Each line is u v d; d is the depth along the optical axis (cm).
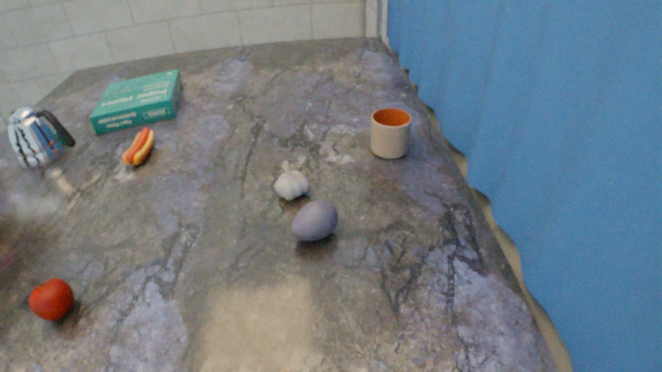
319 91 98.1
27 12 163.5
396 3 111.4
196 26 182.2
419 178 67.7
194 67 119.1
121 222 61.2
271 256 54.7
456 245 54.8
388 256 53.9
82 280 51.1
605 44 30.9
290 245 56.3
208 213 62.4
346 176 68.9
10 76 185.0
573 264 38.6
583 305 37.1
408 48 104.5
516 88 49.3
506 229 55.9
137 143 75.2
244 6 178.1
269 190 66.6
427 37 81.8
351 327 45.1
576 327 38.5
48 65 184.2
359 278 51.0
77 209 64.3
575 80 36.5
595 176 33.3
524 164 48.6
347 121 84.8
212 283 51.0
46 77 188.8
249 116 88.8
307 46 128.8
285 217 61.1
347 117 86.3
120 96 91.6
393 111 73.0
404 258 53.4
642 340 27.3
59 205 65.5
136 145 74.5
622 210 30.8
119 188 68.9
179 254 55.3
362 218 60.2
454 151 81.6
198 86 105.7
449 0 68.6
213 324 45.8
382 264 52.8
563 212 39.0
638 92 26.7
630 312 29.6
